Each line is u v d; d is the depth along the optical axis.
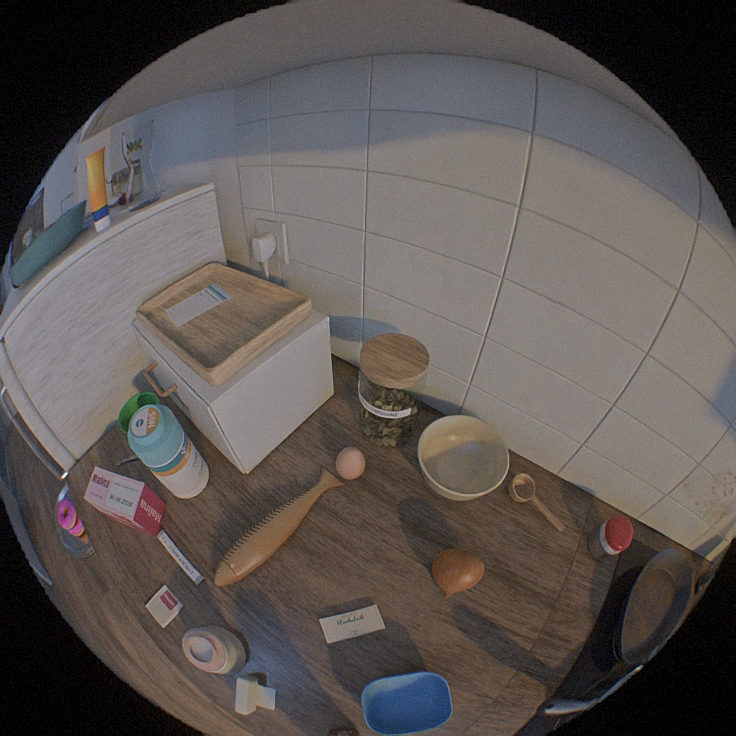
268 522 0.387
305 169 0.411
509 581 0.361
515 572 0.369
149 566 0.333
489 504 0.447
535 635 0.296
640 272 0.236
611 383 0.330
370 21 0.107
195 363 0.348
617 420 0.348
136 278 0.444
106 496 0.330
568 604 0.321
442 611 0.337
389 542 0.407
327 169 0.392
